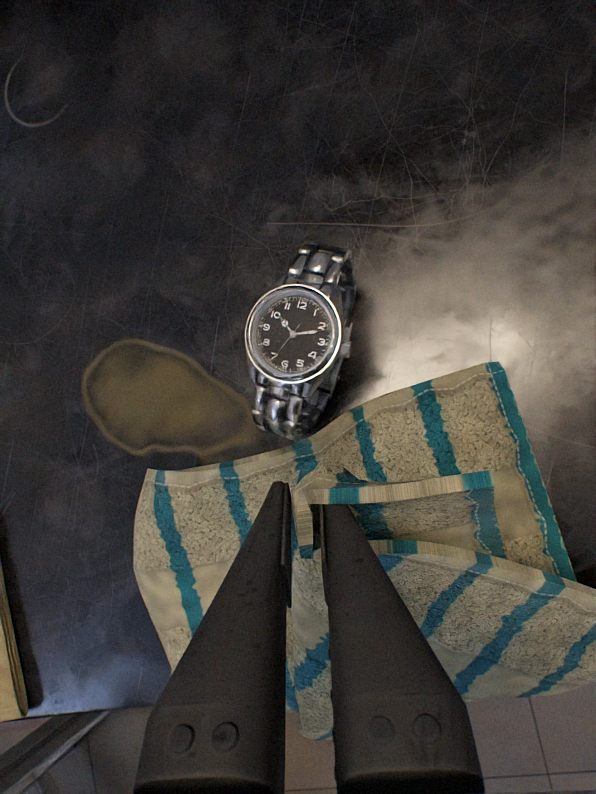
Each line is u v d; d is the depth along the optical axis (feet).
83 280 1.038
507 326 0.841
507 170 0.852
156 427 0.983
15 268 1.079
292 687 0.846
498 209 0.853
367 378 0.891
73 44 1.070
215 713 0.334
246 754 0.317
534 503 0.804
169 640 0.877
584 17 0.835
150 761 0.319
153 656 0.962
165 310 0.990
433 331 0.868
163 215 1.001
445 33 0.887
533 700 3.248
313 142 0.935
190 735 0.323
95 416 1.014
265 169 0.955
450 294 0.865
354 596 0.400
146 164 1.016
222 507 0.822
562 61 0.840
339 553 0.440
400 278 0.886
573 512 0.805
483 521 0.596
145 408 0.989
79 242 1.044
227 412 0.950
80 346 1.032
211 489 0.808
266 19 0.969
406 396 0.853
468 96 0.873
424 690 0.333
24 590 1.036
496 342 0.844
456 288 0.863
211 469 0.793
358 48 0.923
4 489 1.059
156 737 0.329
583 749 3.169
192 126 0.995
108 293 1.022
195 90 0.997
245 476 0.802
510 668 0.743
